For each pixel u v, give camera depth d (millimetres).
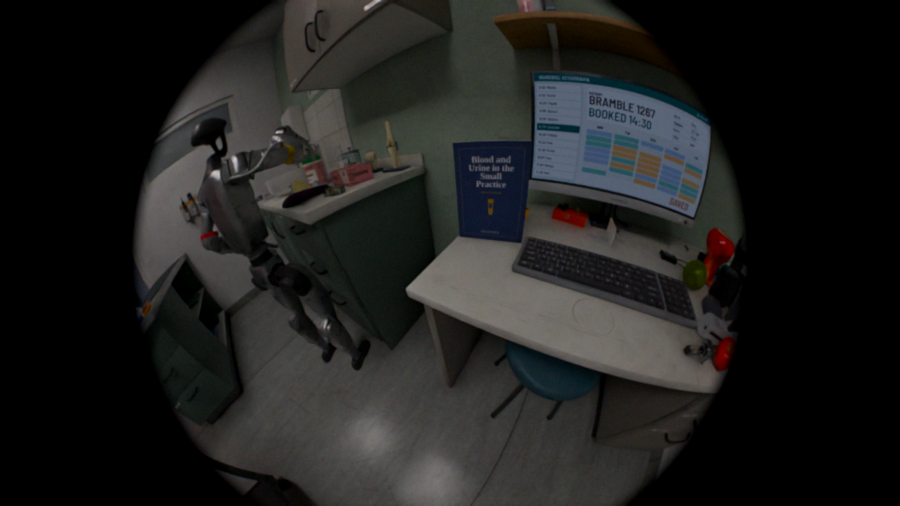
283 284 536
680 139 173
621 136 283
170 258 646
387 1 208
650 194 302
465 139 678
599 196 397
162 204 477
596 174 373
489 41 393
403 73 609
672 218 281
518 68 418
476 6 306
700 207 262
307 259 907
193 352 438
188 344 427
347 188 647
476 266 401
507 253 426
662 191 274
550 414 584
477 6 305
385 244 793
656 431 191
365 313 784
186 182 674
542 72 300
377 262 778
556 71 280
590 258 338
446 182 848
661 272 285
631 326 217
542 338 245
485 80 497
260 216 462
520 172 353
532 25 223
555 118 356
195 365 416
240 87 753
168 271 527
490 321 285
